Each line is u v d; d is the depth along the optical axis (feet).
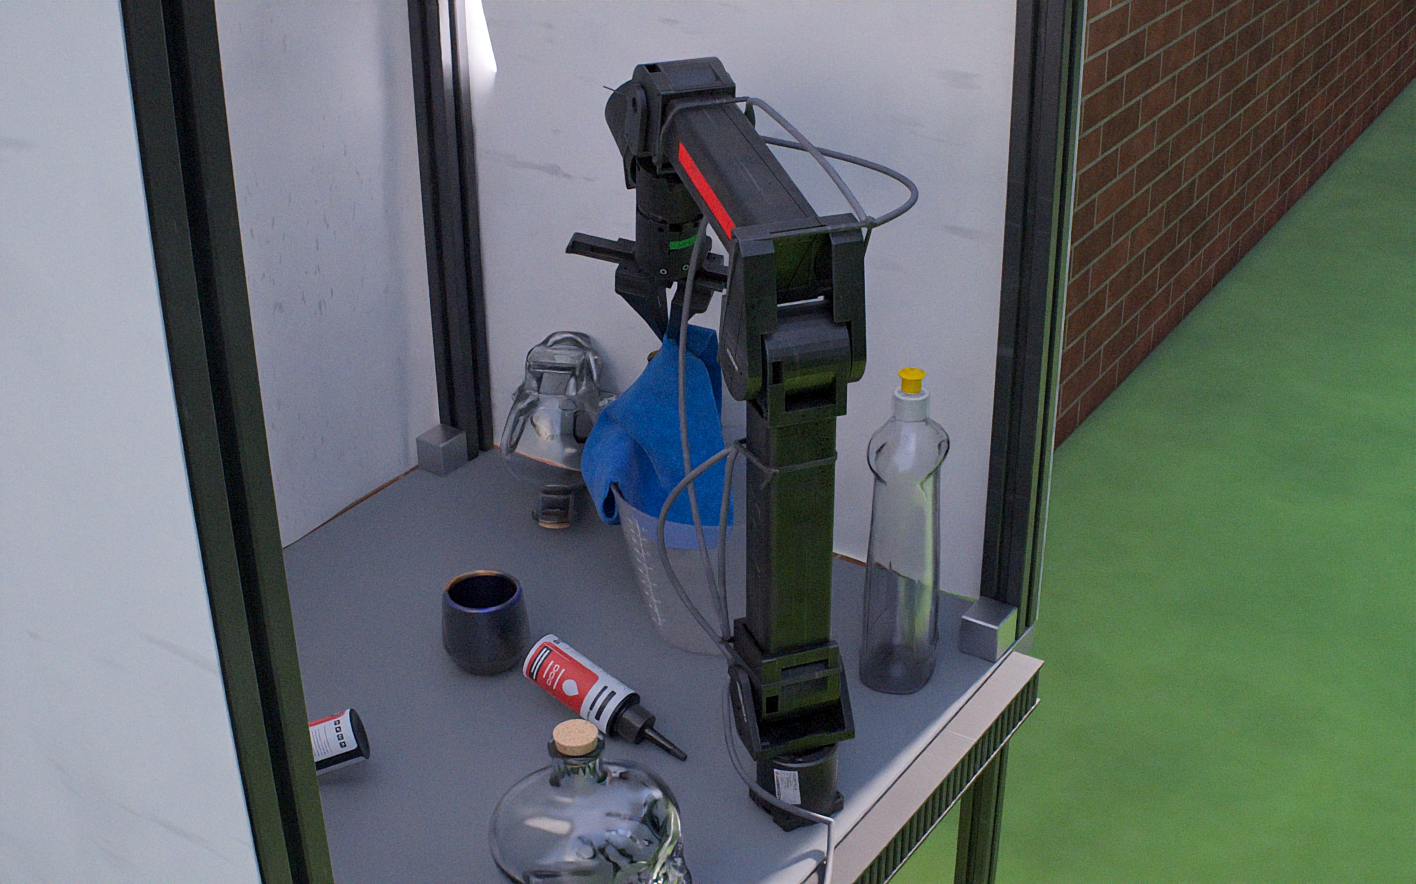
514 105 5.527
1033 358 4.673
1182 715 9.399
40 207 2.157
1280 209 16.021
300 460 5.539
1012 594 5.012
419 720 4.761
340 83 5.284
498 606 4.823
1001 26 4.499
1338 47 16.659
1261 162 15.051
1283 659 9.841
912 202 4.040
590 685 4.651
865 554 5.453
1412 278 14.865
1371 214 16.272
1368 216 16.223
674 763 4.591
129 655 2.457
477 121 5.638
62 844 2.854
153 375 2.160
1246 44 13.845
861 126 4.866
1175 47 12.305
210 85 2.078
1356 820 8.566
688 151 4.128
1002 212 4.717
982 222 4.759
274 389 5.359
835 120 4.899
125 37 1.968
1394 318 14.097
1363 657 9.834
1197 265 14.036
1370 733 9.199
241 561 2.371
